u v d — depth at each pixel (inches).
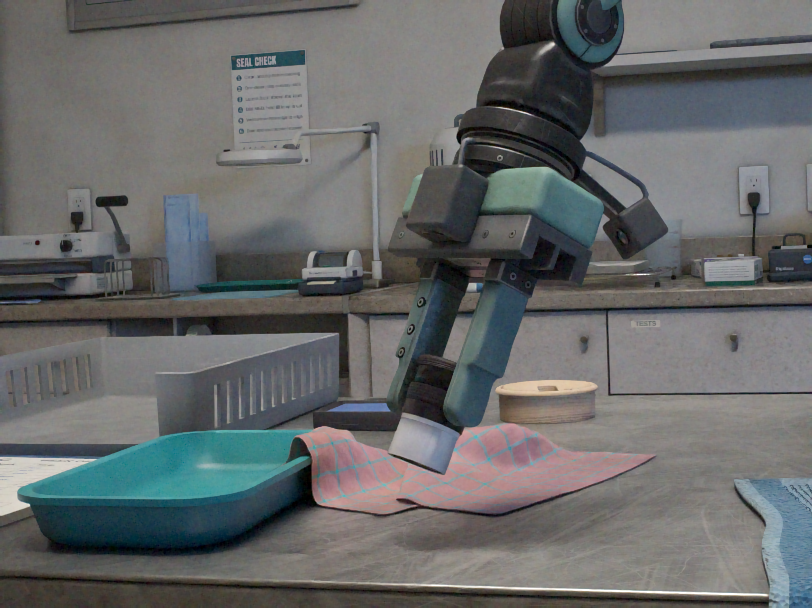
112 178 158.51
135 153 157.53
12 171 161.95
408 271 148.90
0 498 35.63
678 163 141.29
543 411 46.62
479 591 26.36
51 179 160.63
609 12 30.88
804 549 27.21
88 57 158.38
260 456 38.99
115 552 30.35
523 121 29.76
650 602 25.51
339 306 126.81
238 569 28.42
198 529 30.13
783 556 26.66
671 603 25.40
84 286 144.04
